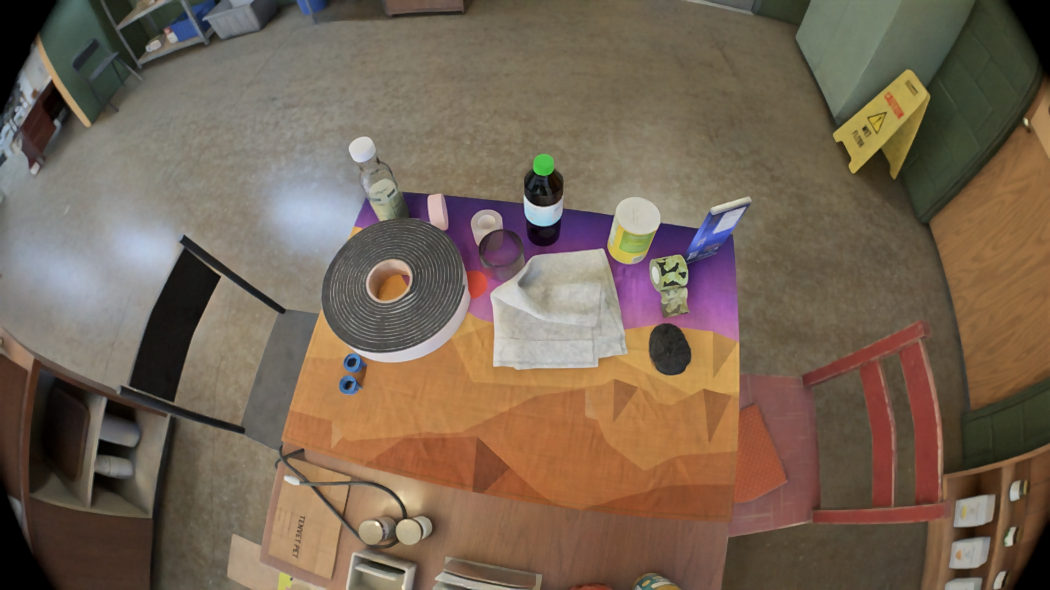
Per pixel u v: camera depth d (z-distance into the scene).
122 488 1.112
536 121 1.946
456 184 1.789
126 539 0.916
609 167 1.814
